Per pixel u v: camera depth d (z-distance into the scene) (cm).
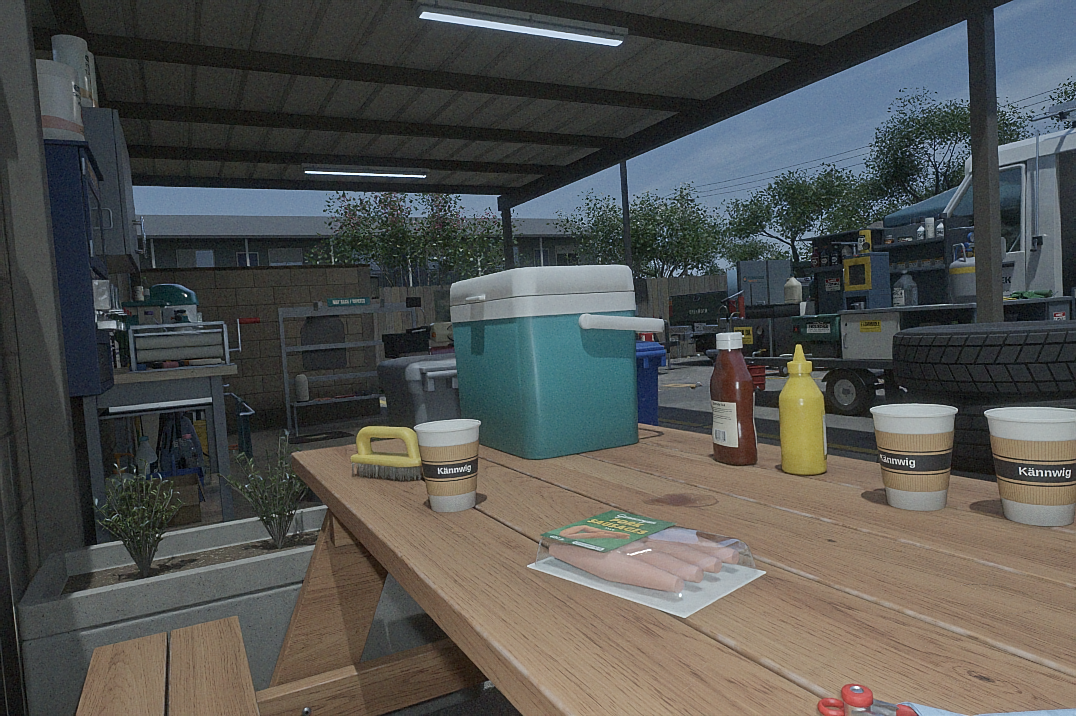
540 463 120.0
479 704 183.8
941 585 58.5
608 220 1704.3
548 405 123.1
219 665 122.3
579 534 68.4
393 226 1353.9
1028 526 71.6
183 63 406.4
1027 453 70.9
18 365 193.6
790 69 468.6
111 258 279.7
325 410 828.7
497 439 134.7
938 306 524.0
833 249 678.8
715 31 429.7
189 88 482.6
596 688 45.8
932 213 1112.7
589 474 109.0
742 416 107.3
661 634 52.9
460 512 91.6
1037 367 182.1
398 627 172.1
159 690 114.8
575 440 125.8
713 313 1231.5
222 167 697.6
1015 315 540.7
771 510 83.3
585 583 63.8
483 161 741.0
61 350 182.1
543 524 83.7
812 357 647.5
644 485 99.6
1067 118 669.9
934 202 1136.4
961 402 195.4
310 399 820.7
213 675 118.8
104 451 375.5
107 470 382.6
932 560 64.1
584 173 707.3
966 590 57.2
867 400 594.0
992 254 363.4
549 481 106.5
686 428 599.9
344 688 123.2
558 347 123.5
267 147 632.2
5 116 174.1
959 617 52.5
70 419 186.3
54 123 212.7
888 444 80.3
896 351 215.6
